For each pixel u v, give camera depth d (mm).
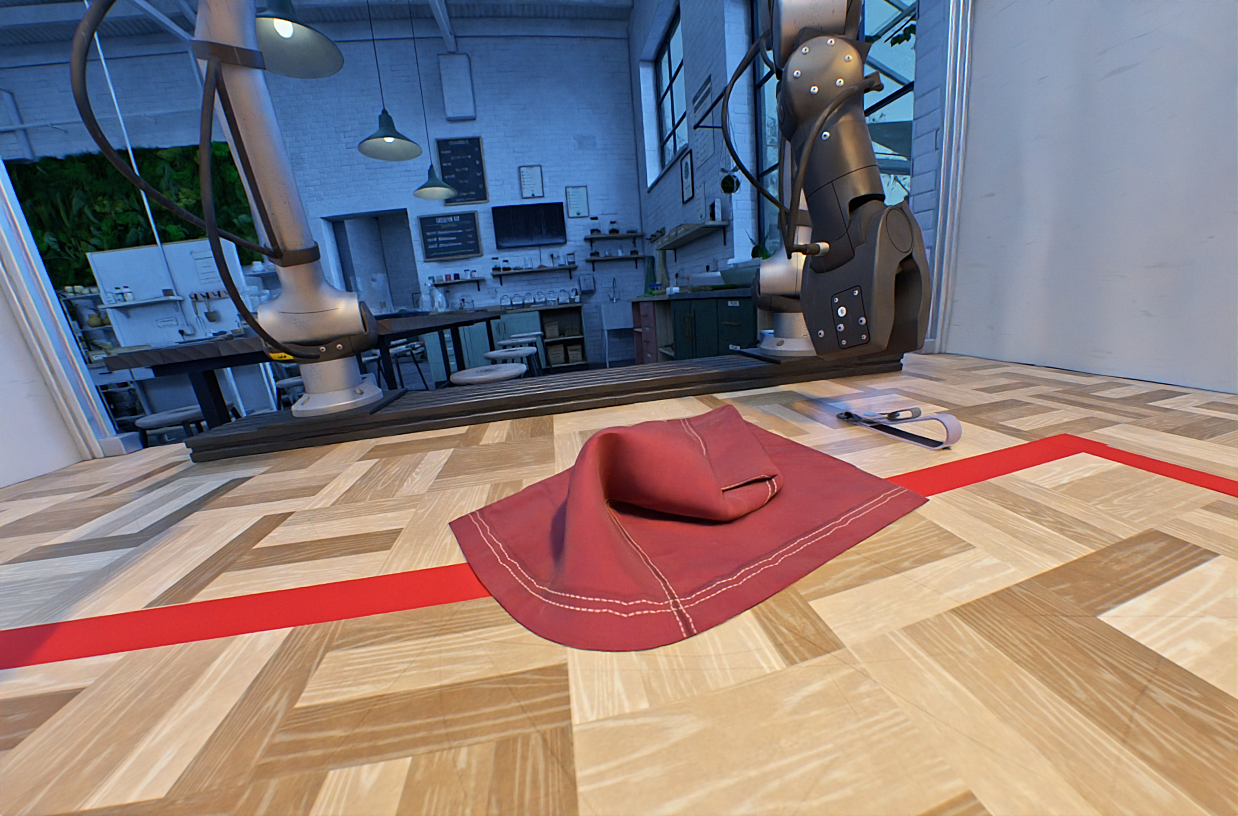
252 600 176
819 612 151
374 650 146
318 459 380
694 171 3359
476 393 489
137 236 4089
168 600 176
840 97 268
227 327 3394
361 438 434
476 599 175
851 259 309
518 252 5247
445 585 185
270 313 391
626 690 127
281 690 128
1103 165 427
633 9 4317
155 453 451
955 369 556
